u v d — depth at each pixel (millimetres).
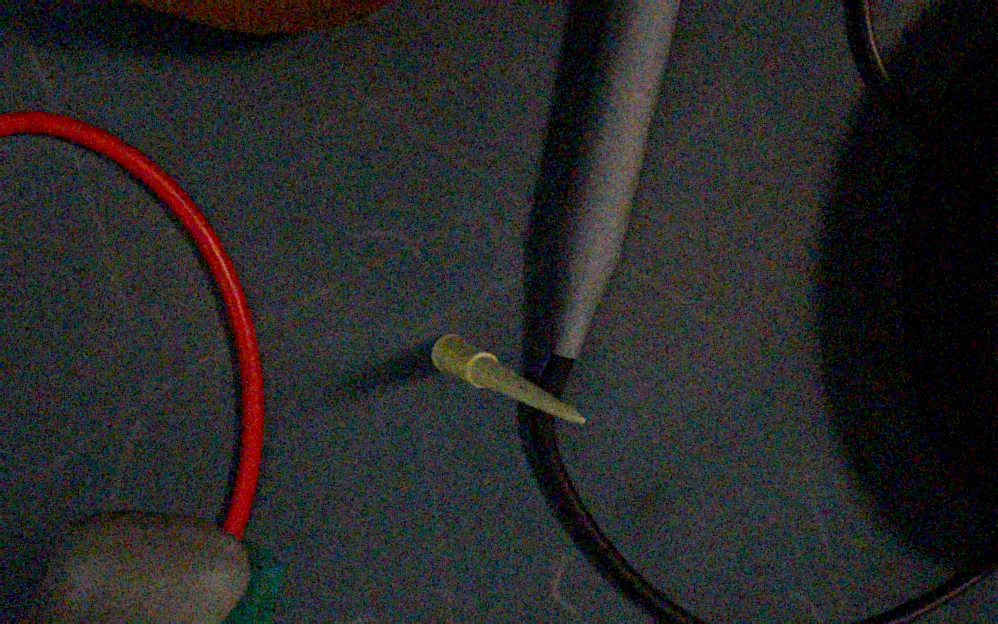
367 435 165
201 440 156
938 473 212
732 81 181
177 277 152
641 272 179
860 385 200
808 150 189
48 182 143
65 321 146
